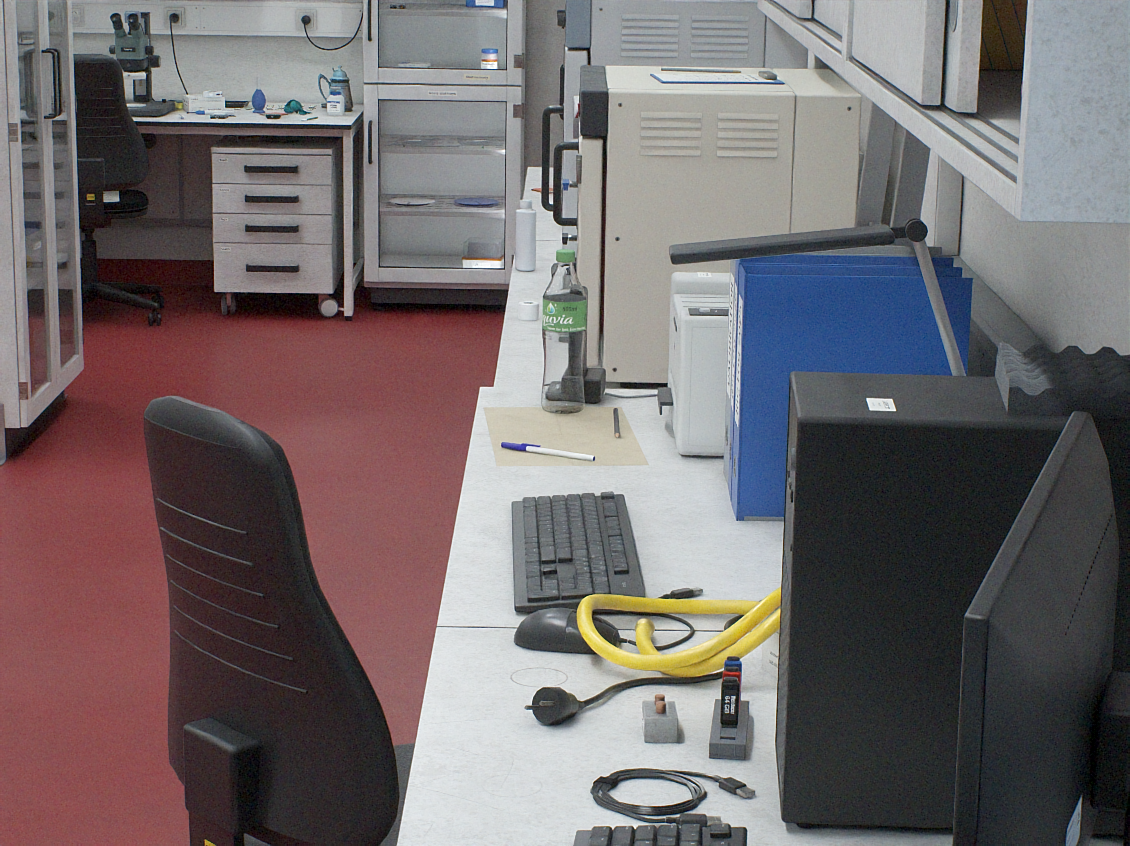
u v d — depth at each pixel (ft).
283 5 30.349
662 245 14.163
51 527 20.070
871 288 9.581
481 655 8.095
